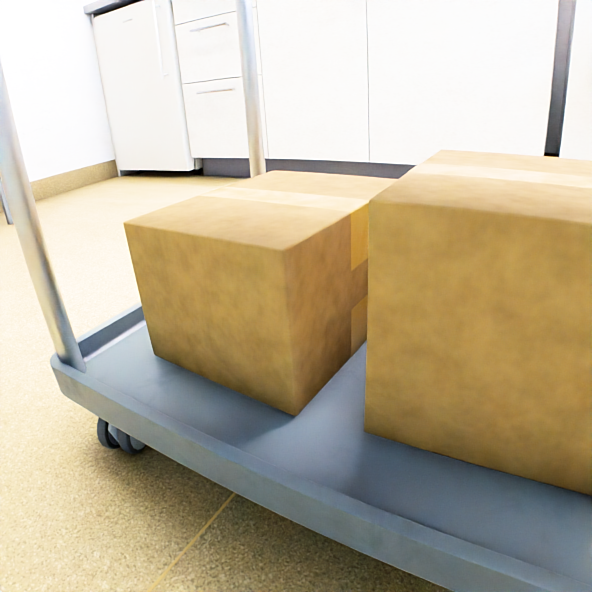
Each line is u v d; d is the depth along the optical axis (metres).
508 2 1.101
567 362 0.248
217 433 0.371
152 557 0.370
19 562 0.361
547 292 0.238
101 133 2.185
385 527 0.251
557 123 1.623
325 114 1.563
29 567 0.357
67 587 0.341
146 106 1.988
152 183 2.033
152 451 0.495
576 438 0.264
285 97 1.617
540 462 0.285
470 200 0.258
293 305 0.340
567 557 0.238
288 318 0.338
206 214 0.415
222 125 1.827
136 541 0.386
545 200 0.253
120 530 0.397
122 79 1.997
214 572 0.356
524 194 0.268
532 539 0.254
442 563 0.238
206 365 0.432
